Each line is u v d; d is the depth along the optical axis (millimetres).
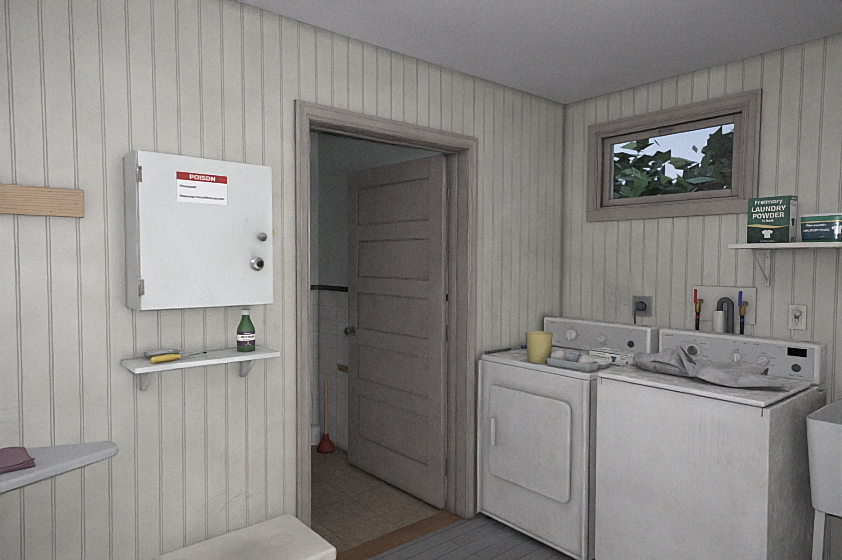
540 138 3375
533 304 3393
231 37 2135
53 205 1772
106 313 1894
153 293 1810
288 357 2338
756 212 2578
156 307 1817
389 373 3504
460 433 3077
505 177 3183
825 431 2018
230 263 1970
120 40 1894
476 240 3028
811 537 2333
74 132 1817
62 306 1813
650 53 2667
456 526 2978
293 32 2300
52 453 1654
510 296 3251
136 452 1972
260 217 2035
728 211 2788
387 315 3504
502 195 3172
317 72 2377
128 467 1958
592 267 3401
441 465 3149
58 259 1801
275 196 2273
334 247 4184
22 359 1751
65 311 1819
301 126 2317
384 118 2597
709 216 2871
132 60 1919
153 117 1967
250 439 2244
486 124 3064
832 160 2474
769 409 1978
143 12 1936
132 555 1979
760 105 2672
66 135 1804
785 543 2126
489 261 3123
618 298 3273
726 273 2816
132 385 1955
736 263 2779
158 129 1979
